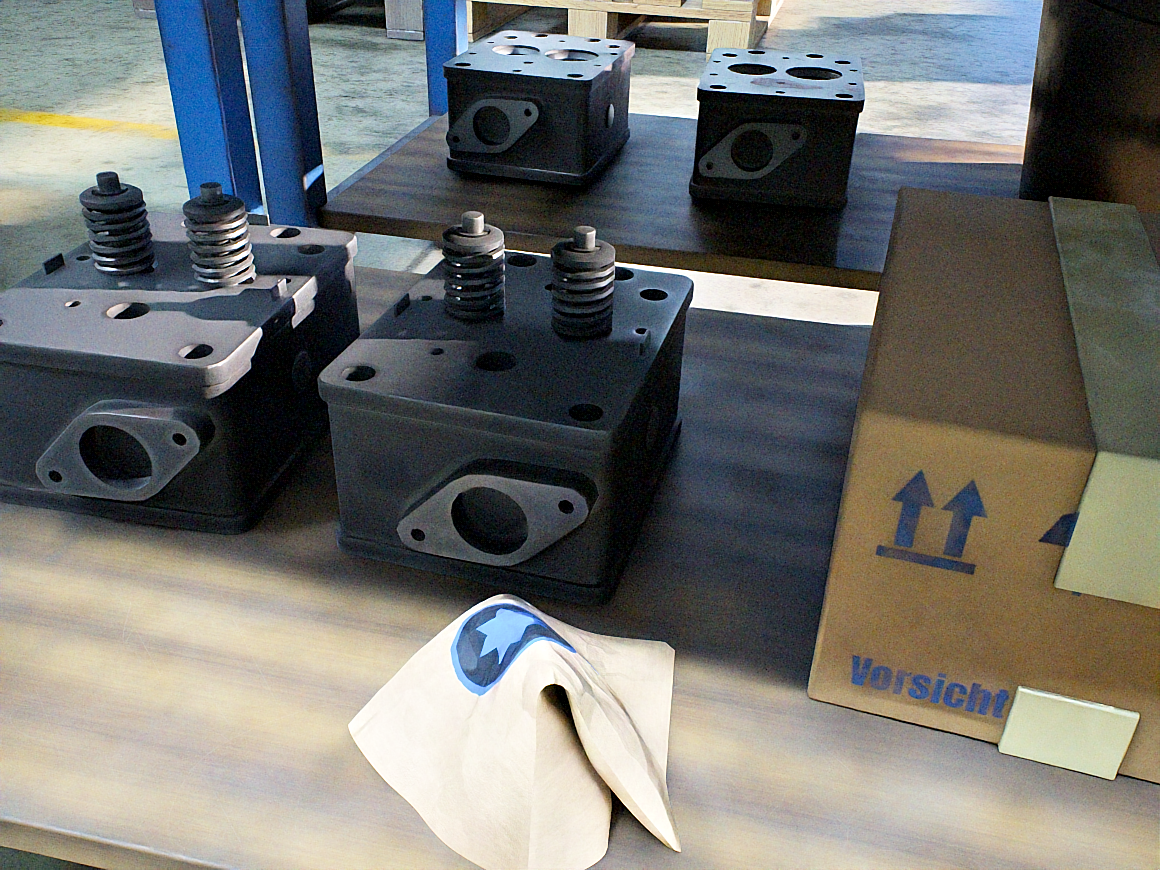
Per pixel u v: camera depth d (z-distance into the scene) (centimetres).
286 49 95.7
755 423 72.1
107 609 54.6
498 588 56.7
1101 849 43.9
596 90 109.7
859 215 107.9
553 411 51.5
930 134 209.7
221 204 60.6
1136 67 93.1
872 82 245.6
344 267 69.6
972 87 243.2
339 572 57.5
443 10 136.0
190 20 83.2
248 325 58.7
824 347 82.3
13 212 160.0
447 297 59.6
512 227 102.7
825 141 103.9
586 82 106.0
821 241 101.5
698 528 61.8
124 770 45.9
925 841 43.9
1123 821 45.1
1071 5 96.4
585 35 263.0
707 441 70.0
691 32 290.0
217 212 59.9
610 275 57.0
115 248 62.2
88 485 58.6
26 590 55.7
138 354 55.4
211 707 49.1
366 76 238.4
